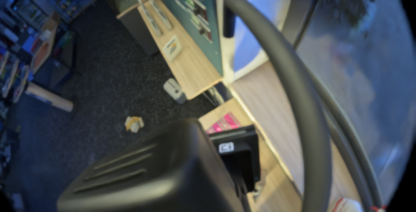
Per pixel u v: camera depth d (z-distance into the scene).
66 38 2.183
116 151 1.571
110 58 2.152
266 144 0.597
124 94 1.838
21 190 1.532
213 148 0.066
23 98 2.664
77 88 2.094
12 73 0.870
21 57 2.454
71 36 2.316
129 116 1.708
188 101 1.644
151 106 1.703
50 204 1.365
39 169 1.665
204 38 0.571
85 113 1.865
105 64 2.128
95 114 1.820
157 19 0.926
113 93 1.882
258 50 0.483
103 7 2.967
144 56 2.006
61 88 2.219
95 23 2.740
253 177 0.135
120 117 1.727
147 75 1.874
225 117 0.675
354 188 0.317
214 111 0.696
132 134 1.617
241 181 0.111
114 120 1.727
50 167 1.641
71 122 1.866
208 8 0.360
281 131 0.486
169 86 1.498
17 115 2.504
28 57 2.774
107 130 1.695
